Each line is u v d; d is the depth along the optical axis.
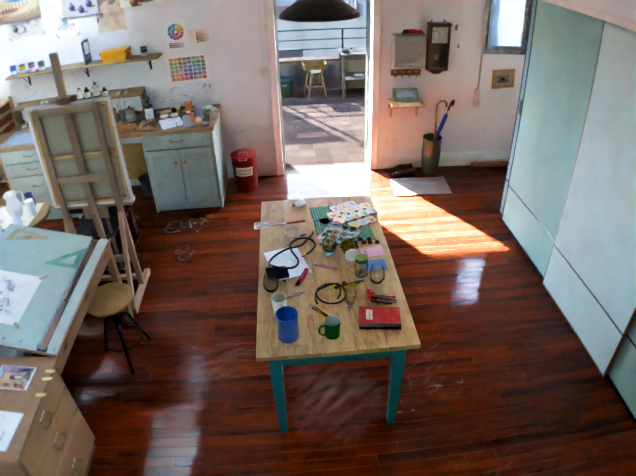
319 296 2.616
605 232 2.861
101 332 3.441
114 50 4.412
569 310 3.347
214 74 4.843
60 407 2.217
